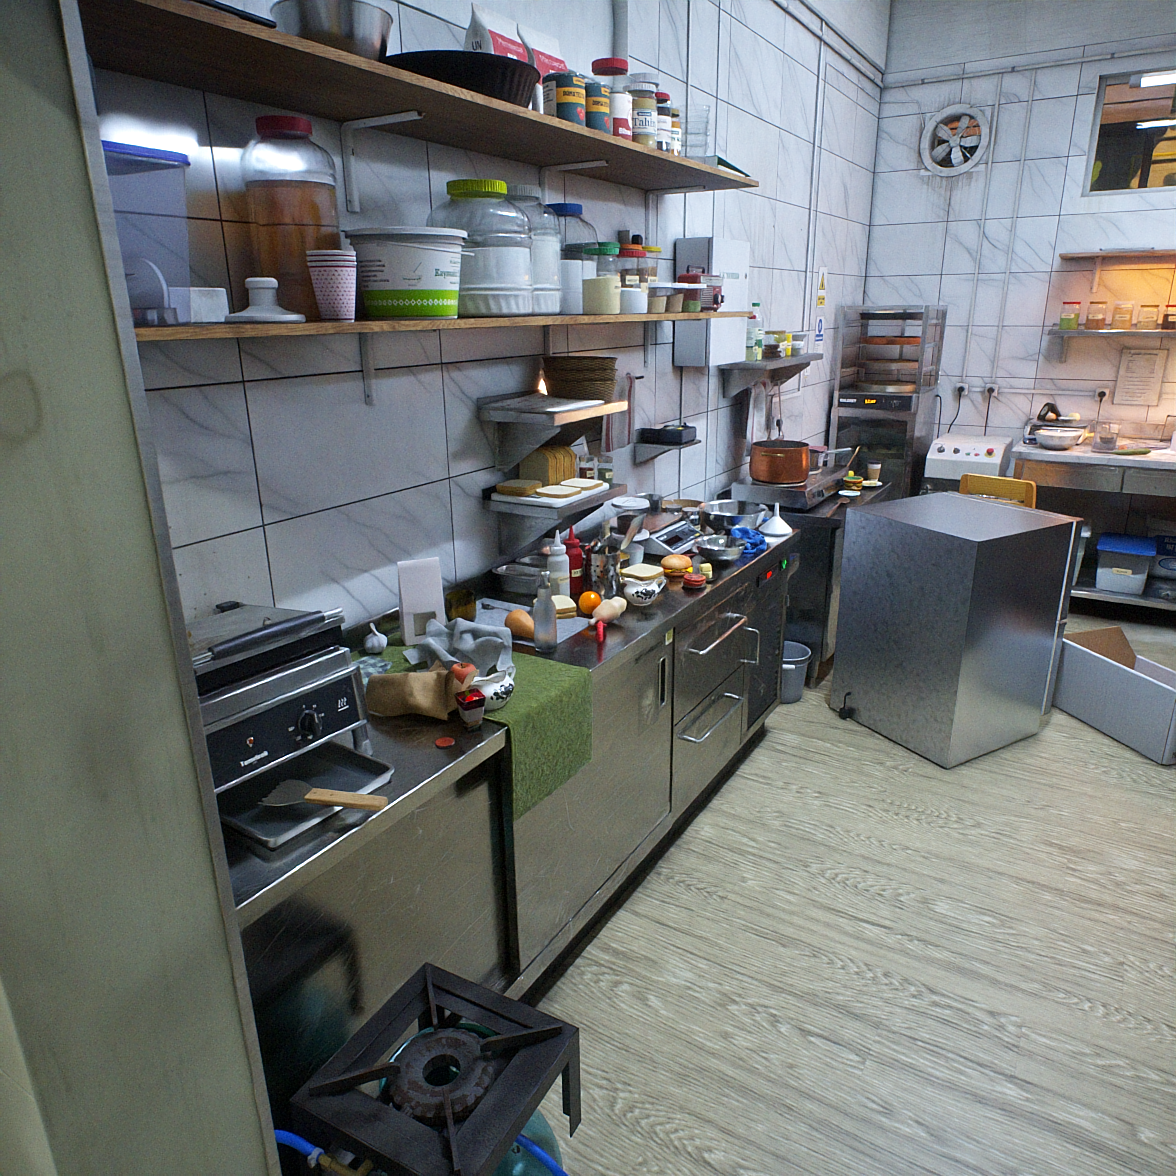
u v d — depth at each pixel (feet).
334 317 4.938
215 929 2.784
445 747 5.277
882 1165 5.611
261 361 5.715
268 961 4.378
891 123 16.745
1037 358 16.550
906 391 16.549
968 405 17.419
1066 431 15.083
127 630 2.369
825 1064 6.360
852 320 16.267
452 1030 4.591
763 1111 5.995
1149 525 15.511
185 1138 2.810
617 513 10.241
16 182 1.972
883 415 16.293
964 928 7.727
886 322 17.797
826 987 7.077
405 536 7.165
